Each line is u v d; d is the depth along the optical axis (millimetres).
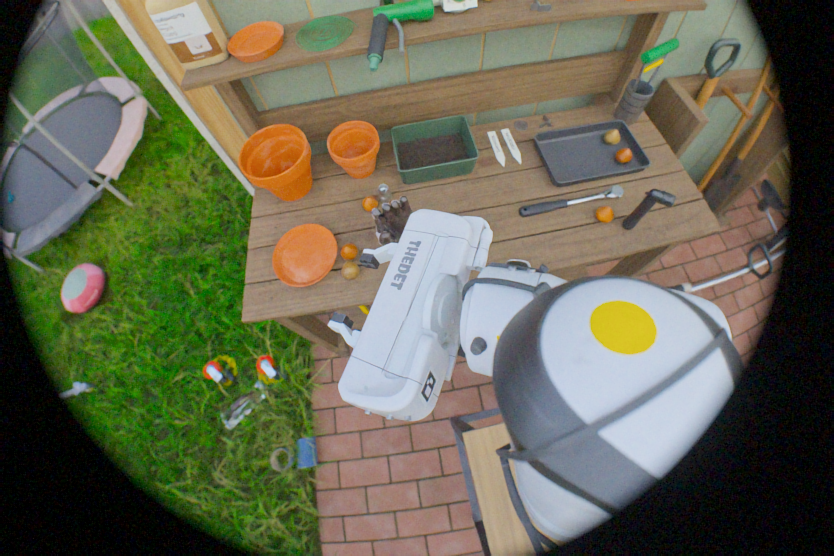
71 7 1648
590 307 127
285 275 786
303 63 663
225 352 1520
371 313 316
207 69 674
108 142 1979
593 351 113
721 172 1518
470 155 893
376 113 954
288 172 776
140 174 2189
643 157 830
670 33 889
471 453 547
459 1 649
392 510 1132
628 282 135
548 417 110
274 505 1102
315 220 867
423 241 348
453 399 1330
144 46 717
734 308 1342
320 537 1090
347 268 743
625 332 113
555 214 802
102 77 2680
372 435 1287
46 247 1885
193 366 1500
